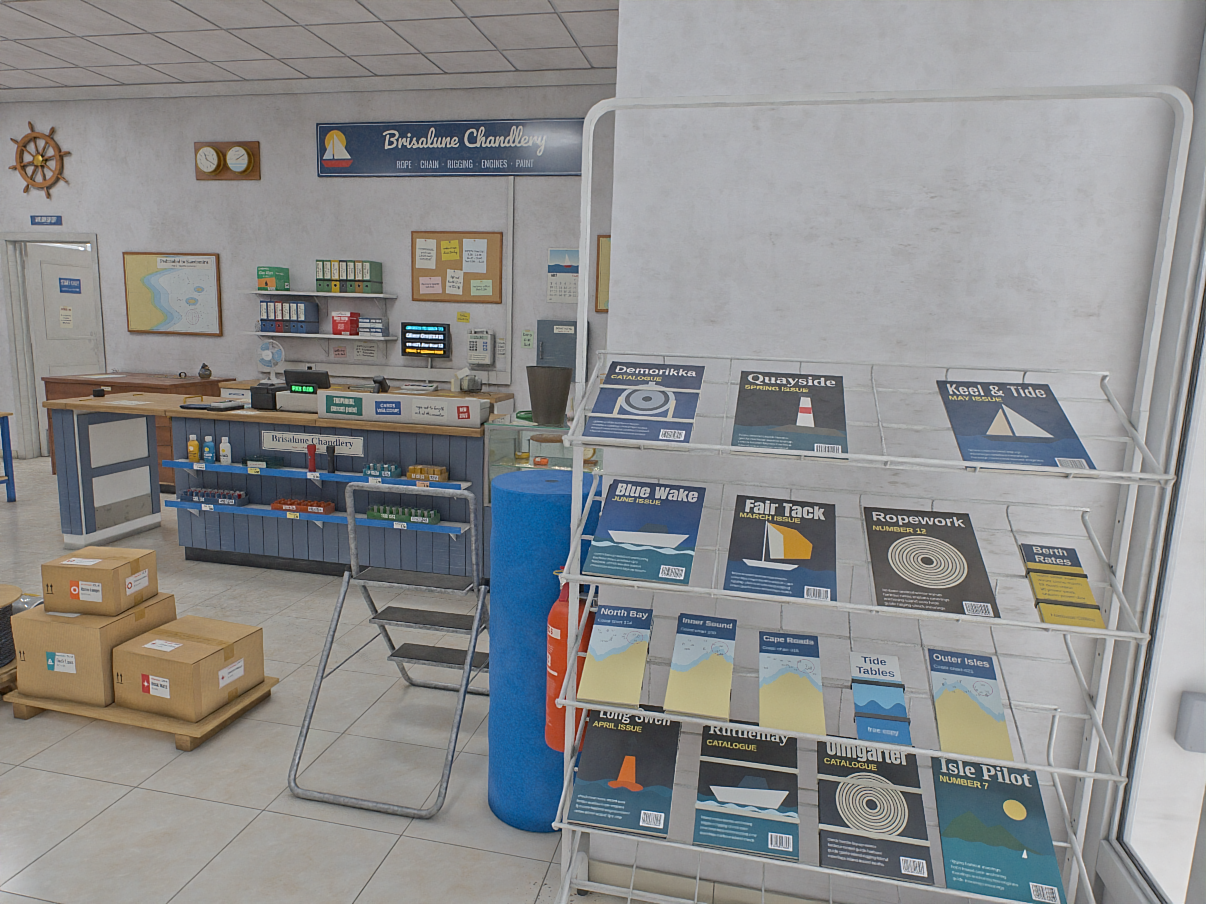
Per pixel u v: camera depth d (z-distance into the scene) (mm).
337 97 6149
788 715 1489
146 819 2228
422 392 5998
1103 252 1552
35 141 6764
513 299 6100
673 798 1937
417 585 2528
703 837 1526
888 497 1714
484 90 5894
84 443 4593
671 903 1724
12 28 5210
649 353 1668
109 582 2719
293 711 2861
